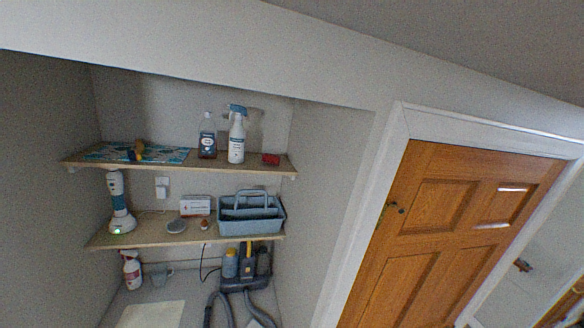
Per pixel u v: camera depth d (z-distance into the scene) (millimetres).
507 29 266
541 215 914
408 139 513
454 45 359
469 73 497
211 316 1078
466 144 585
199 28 317
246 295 1166
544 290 1717
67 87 705
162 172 1049
